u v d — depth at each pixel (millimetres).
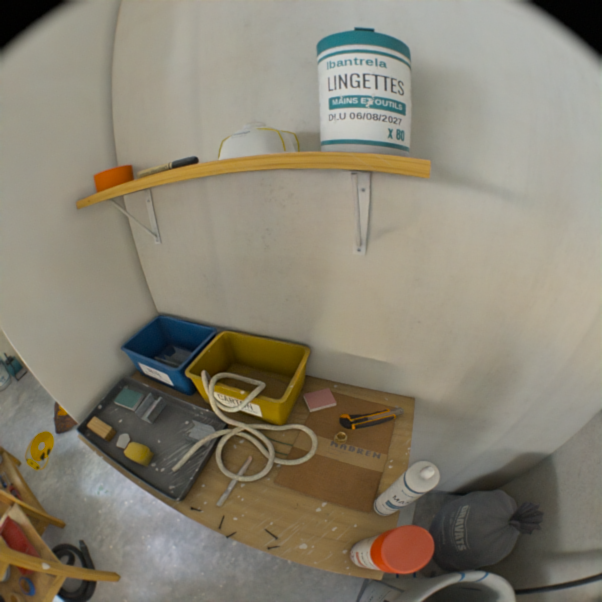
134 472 461
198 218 530
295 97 305
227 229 527
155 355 789
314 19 175
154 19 162
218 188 468
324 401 637
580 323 341
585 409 438
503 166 263
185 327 758
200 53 254
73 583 453
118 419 585
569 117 129
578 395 430
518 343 443
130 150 447
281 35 213
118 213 553
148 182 321
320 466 504
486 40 106
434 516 900
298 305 596
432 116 260
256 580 735
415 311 501
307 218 457
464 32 112
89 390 578
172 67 280
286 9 162
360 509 416
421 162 207
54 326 451
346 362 659
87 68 208
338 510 422
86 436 519
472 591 371
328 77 188
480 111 218
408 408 621
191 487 457
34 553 321
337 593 672
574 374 408
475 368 527
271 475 492
